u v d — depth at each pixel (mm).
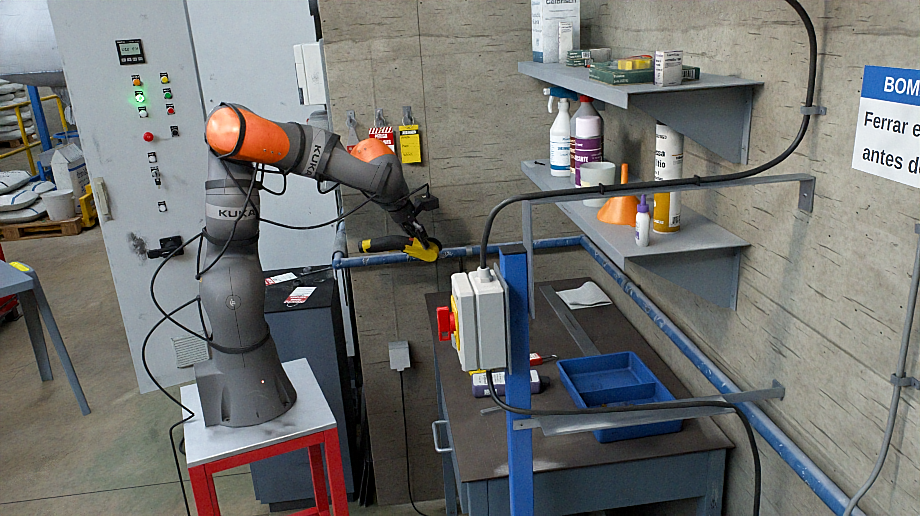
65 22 2694
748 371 1405
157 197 3020
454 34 2157
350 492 2677
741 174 1117
